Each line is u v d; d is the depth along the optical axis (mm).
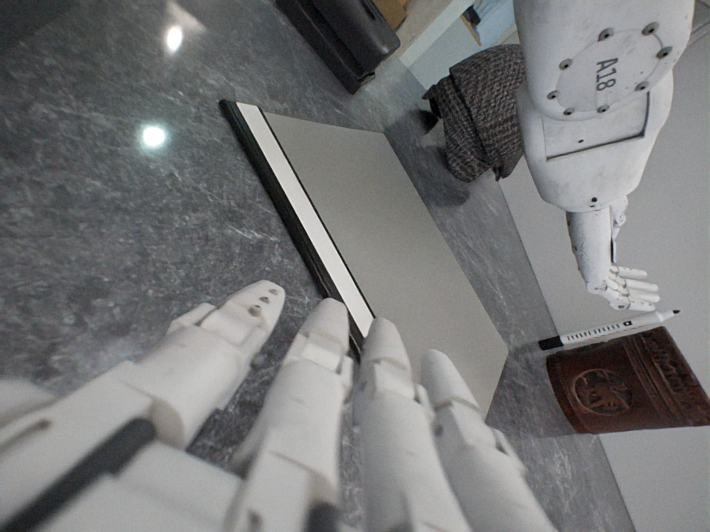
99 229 132
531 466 299
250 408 144
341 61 376
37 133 132
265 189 211
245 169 206
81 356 111
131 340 123
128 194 147
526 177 751
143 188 153
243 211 190
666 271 495
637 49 188
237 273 169
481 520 51
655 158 567
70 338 111
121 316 124
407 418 60
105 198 139
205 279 155
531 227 692
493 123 475
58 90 145
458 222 455
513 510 50
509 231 656
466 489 58
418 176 423
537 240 670
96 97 156
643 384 365
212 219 172
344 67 363
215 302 153
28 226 116
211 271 159
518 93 279
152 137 168
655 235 523
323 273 208
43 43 149
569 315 571
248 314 71
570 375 419
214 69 227
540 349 467
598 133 257
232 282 164
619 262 546
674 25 176
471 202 549
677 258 491
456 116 487
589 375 406
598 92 214
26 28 874
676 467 411
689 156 531
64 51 155
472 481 58
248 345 58
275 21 326
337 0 342
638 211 554
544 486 300
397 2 3336
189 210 165
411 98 569
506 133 490
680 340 454
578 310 563
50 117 138
